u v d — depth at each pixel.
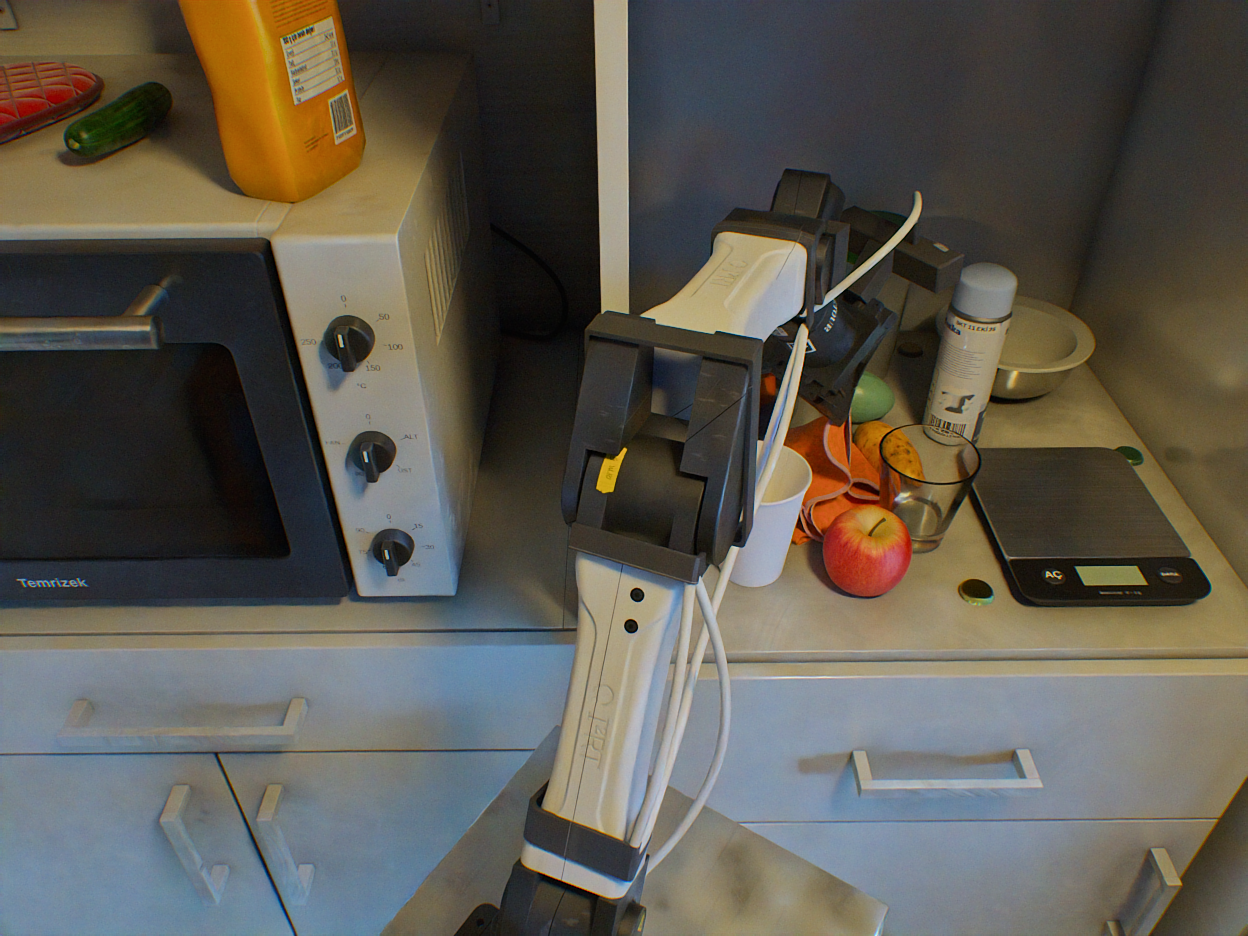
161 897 1.098
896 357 1.202
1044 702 0.843
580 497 0.532
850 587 0.861
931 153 1.109
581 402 0.527
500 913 0.587
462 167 0.922
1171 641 0.836
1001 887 1.034
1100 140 1.101
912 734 0.870
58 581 0.838
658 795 0.556
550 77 1.078
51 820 1.002
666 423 1.096
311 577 0.837
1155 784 0.919
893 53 1.042
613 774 0.546
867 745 0.880
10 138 0.789
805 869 0.732
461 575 0.907
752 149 1.106
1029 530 0.920
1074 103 1.075
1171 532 0.916
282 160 0.667
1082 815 0.951
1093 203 1.147
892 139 1.099
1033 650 0.832
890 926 1.085
